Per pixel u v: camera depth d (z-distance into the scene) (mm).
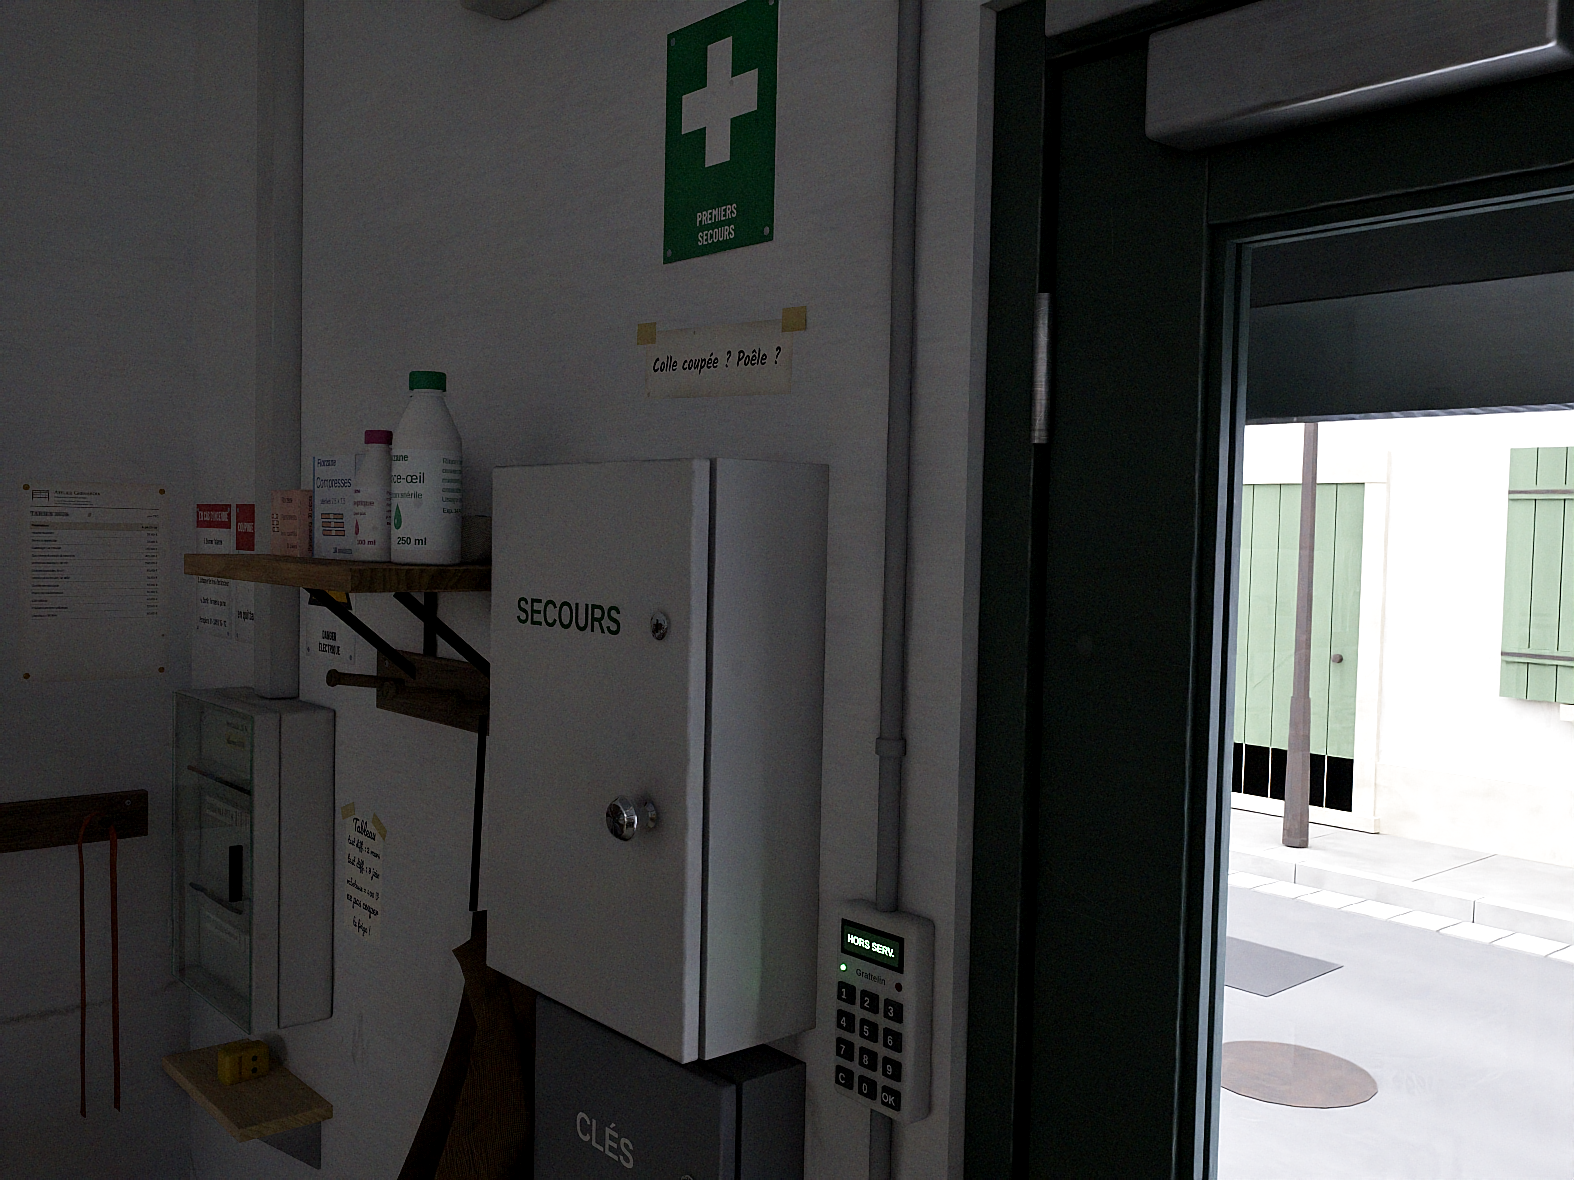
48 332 2031
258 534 1859
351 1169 1753
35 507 2029
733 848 1026
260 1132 1732
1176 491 871
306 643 1836
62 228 2036
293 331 1832
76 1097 2105
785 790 1057
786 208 1106
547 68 1373
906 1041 981
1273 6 766
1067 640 935
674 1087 1089
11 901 2034
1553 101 703
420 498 1244
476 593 1493
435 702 1520
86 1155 2118
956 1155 993
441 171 1542
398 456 1249
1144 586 889
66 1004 2090
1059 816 942
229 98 2033
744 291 1146
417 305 1589
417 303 1589
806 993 1081
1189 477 863
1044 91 931
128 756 2131
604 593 1075
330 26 1761
